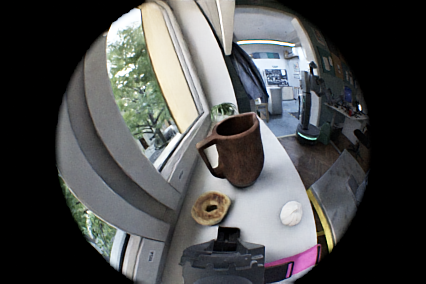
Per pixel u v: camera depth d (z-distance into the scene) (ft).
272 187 0.671
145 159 0.485
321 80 1.248
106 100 0.213
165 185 0.601
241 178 0.640
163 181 0.594
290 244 0.199
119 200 0.236
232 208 0.651
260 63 9.547
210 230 0.527
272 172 0.795
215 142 0.578
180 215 0.690
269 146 1.108
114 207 0.189
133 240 0.185
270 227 0.401
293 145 4.058
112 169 0.287
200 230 0.539
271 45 6.682
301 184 0.539
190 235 0.505
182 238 0.481
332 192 0.253
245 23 3.156
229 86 1.982
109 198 0.185
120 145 0.325
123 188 0.324
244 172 0.613
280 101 6.820
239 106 4.174
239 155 0.554
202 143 0.566
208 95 2.194
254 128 0.490
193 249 0.173
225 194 0.724
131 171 0.368
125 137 0.361
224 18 0.283
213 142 0.572
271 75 10.288
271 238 0.322
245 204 0.644
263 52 8.054
